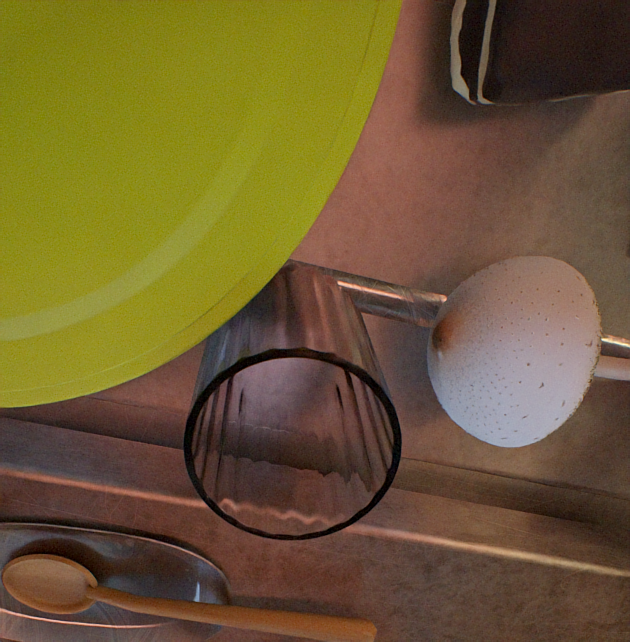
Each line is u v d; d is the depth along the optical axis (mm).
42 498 252
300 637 298
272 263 176
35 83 149
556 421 229
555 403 222
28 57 146
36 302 175
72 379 189
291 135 159
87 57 147
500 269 227
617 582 291
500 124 239
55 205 163
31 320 178
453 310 230
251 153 160
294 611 272
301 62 151
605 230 261
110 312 179
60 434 274
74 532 258
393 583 284
